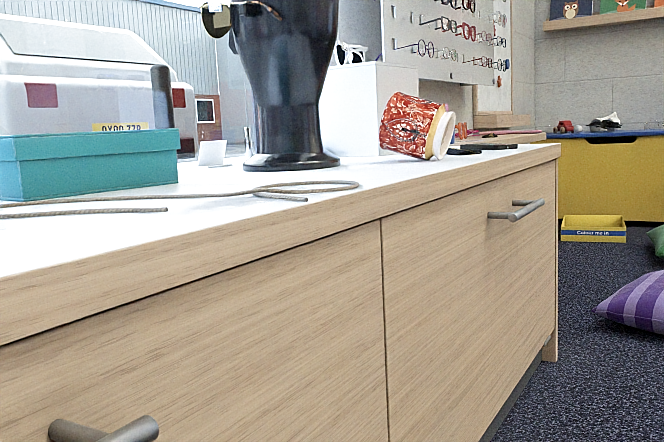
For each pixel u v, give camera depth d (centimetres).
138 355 31.8
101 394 29.9
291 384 44.1
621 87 305.5
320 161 81.0
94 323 29.4
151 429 26.9
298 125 81.6
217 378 37.2
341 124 109.8
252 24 80.1
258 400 40.8
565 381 118.8
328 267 48.0
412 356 63.0
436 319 68.5
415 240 62.7
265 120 84.4
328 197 47.6
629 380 117.8
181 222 38.0
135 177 64.7
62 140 57.9
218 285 37.0
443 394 71.2
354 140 108.8
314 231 44.8
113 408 30.6
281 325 42.8
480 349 83.1
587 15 302.9
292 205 43.7
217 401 37.3
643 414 104.3
